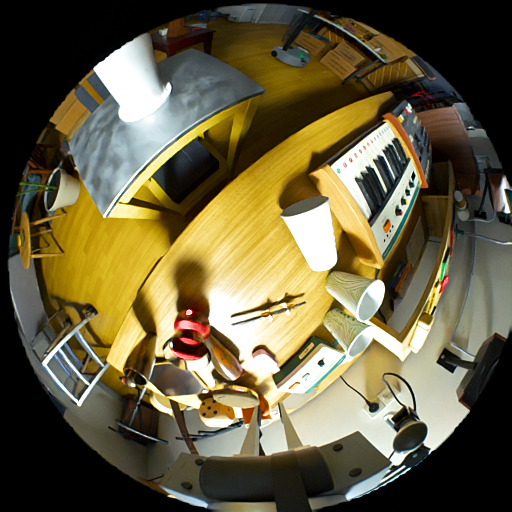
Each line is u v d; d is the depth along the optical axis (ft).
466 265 0.843
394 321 1.520
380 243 0.852
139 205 0.933
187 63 0.396
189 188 2.082
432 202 1.189
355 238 0.913
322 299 1.062
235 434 1.564
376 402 0.888
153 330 0.767
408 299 1.526
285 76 2.404
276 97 2.595
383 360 1.286
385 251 0.887
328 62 2.159
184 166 1.905
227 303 0.867
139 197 2.405
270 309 0.955
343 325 0.906
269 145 2.915
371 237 0.799
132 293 2.737
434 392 0.444
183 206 2.329
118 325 2.710
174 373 0.811
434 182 1.506
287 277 0.938
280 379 1.035
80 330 2.205
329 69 2.505
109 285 2.501
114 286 2.554
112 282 2.522
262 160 0.747
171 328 0.799
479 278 0.559
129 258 2.589
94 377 1.386
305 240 0.726
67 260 1.862
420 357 0.910
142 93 0.314
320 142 0.806
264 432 1.411
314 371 1.037
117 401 2.528
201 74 0.489
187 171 1.939
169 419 2.622
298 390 1.063
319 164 0.838
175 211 2.123
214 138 2.567
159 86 0.366
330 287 0.965
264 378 1.107
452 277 1.026
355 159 0.734
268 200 0.806
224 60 1.779
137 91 0.273
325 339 1.188
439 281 0.802
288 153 0.773
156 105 0.472
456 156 0.706
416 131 0.843
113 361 0.692
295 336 1.072
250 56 1.879
